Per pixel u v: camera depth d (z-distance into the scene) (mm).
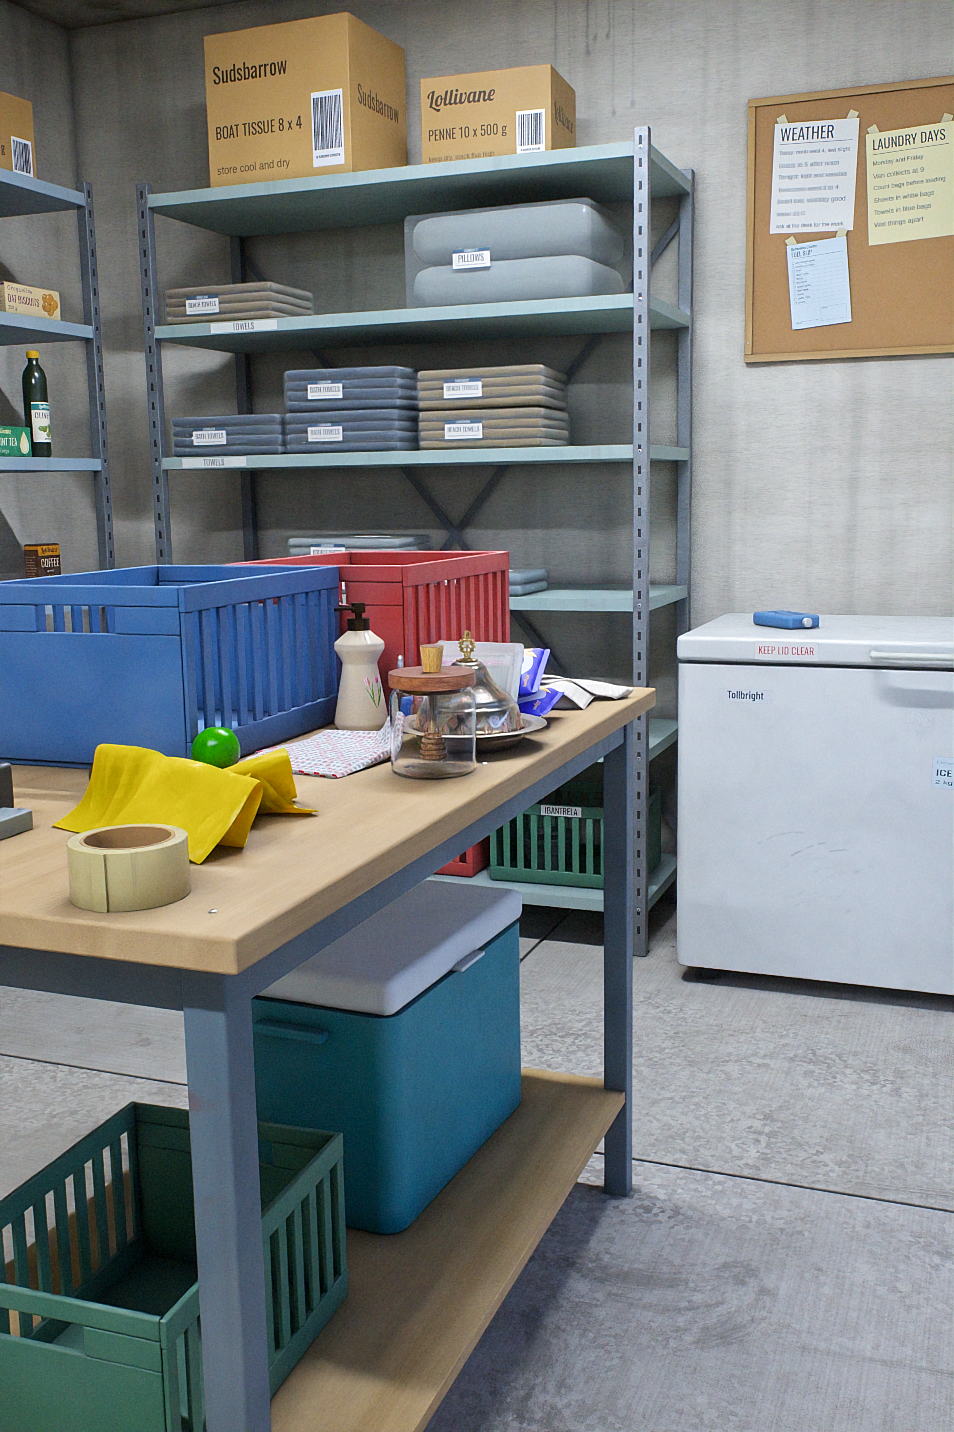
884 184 3405
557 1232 2177
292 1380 1533
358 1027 1787
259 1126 1684
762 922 3155
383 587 1890
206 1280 1095
